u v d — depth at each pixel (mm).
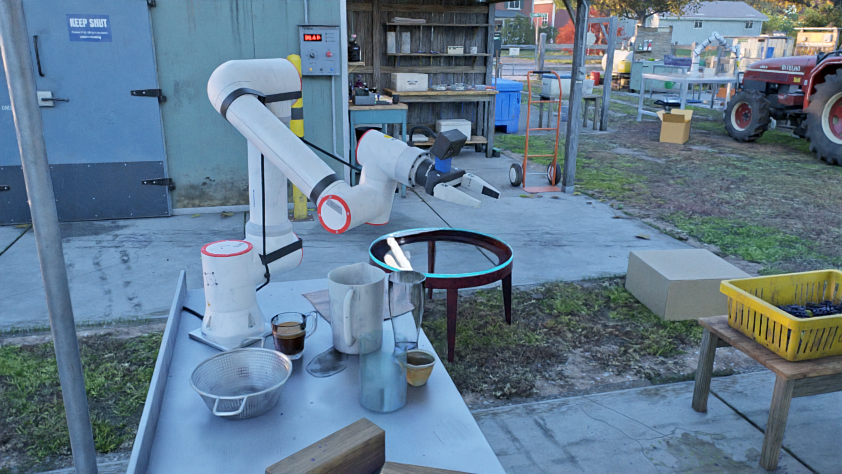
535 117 12420
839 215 5912
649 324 3622
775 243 5042
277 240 1572
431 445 1156
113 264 4438
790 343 2350
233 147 5594
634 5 37261
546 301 3919
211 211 5704
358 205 1266
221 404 1273
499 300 3896
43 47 4942
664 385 3009
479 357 3227
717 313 3694
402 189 6264
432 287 3075
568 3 6362
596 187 6819
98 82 5106
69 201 5306
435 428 1205
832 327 2352
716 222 5628
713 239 5124
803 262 4659
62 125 5131
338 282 1524
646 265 3847
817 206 6186
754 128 9538
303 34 5371
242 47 5376
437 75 8452
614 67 19725
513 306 3839
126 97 5188
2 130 5036
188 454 1124
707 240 5096
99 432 2586
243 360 1343
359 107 5909
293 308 1713
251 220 1579
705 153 8811
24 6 4835
